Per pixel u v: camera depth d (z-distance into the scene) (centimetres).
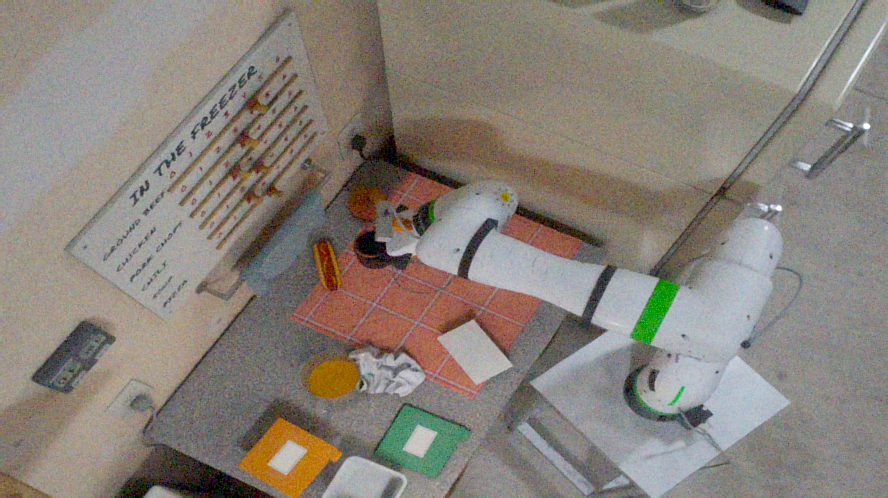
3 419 139.1
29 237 117.2
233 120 144.2
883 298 301.8
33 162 108.9
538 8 138.9
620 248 218.0
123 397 173.8
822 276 304.7
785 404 197.2
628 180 181.3
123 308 152.9
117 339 157.9
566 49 146.3
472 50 159.8
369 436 193.6
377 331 202.5
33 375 139.3
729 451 282.0
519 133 182.9
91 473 183.8
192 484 255.5
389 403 196.3
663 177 173.5
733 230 145.5
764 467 280.2
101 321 148.6
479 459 280.4
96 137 117.3
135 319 159.5
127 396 175.1
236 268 187.9
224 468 190.7
